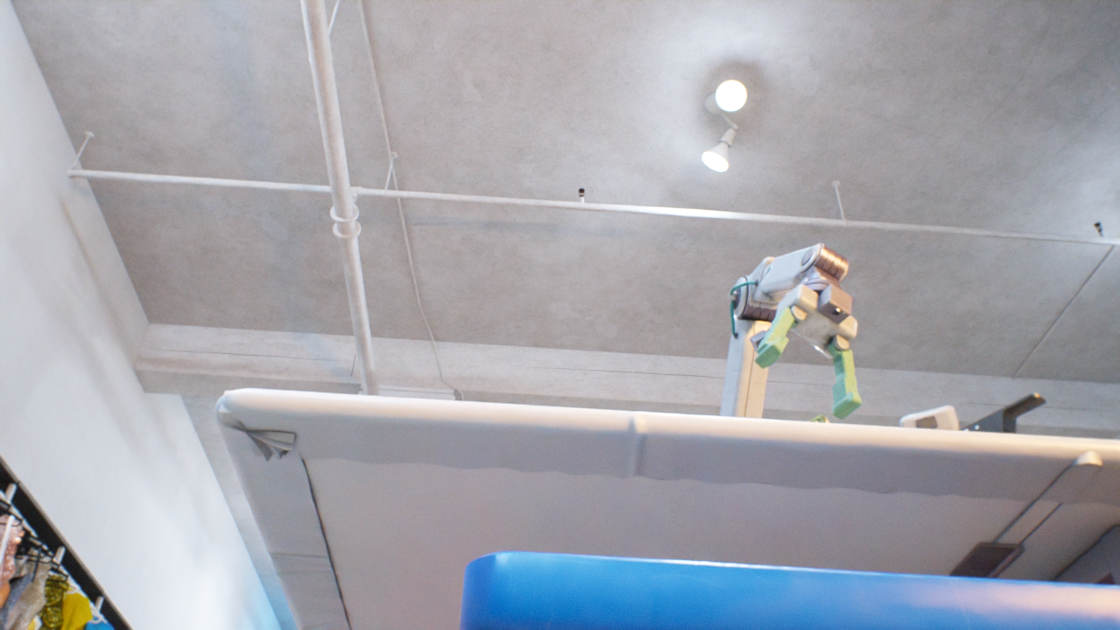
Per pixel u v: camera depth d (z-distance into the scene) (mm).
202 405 6665
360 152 4773
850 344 5845
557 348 5990
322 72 3754
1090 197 4825
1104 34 4088
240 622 8446
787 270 1288
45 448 4728
